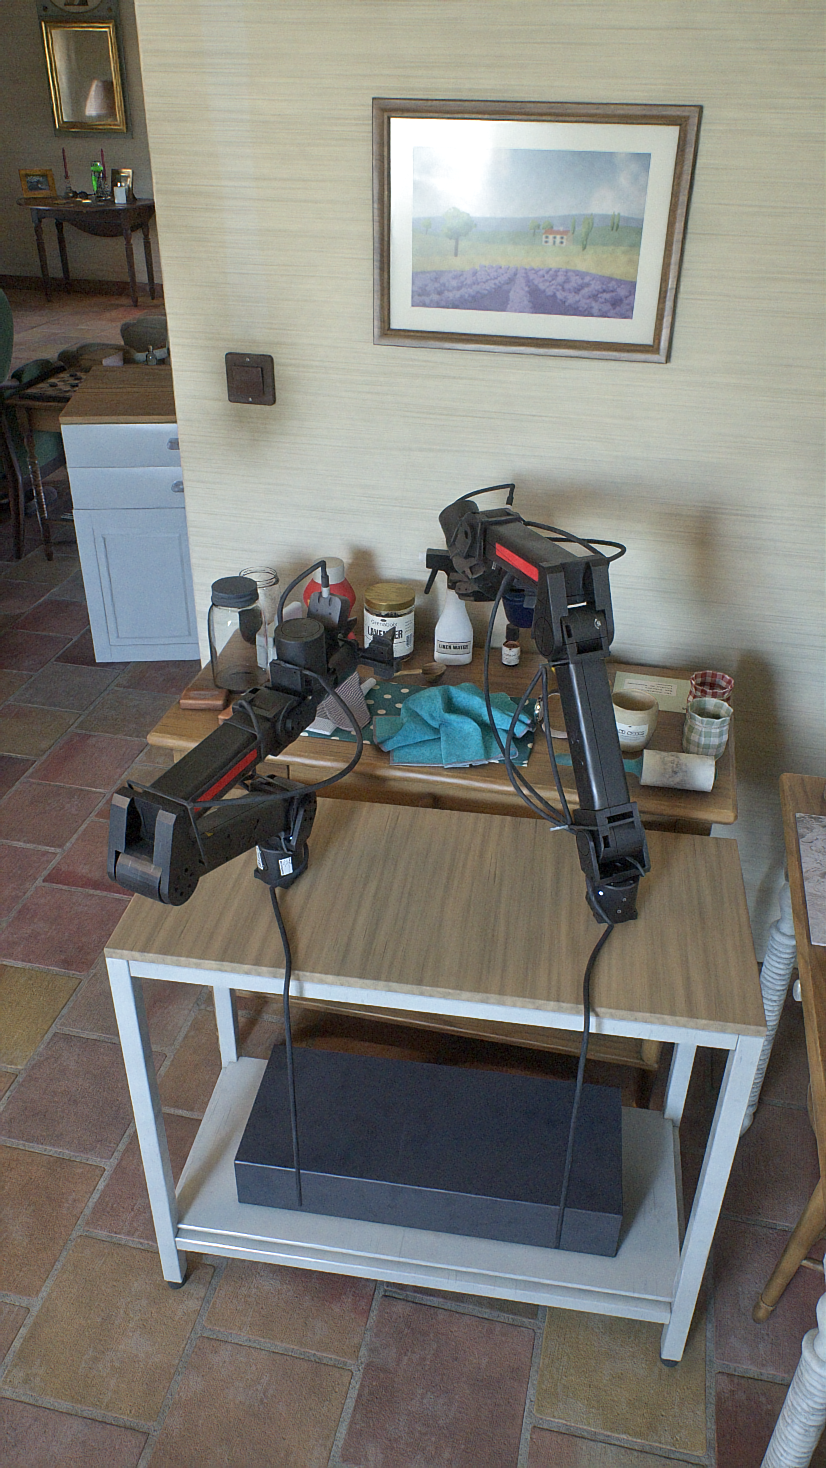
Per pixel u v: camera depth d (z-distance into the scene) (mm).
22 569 4120
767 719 1940
